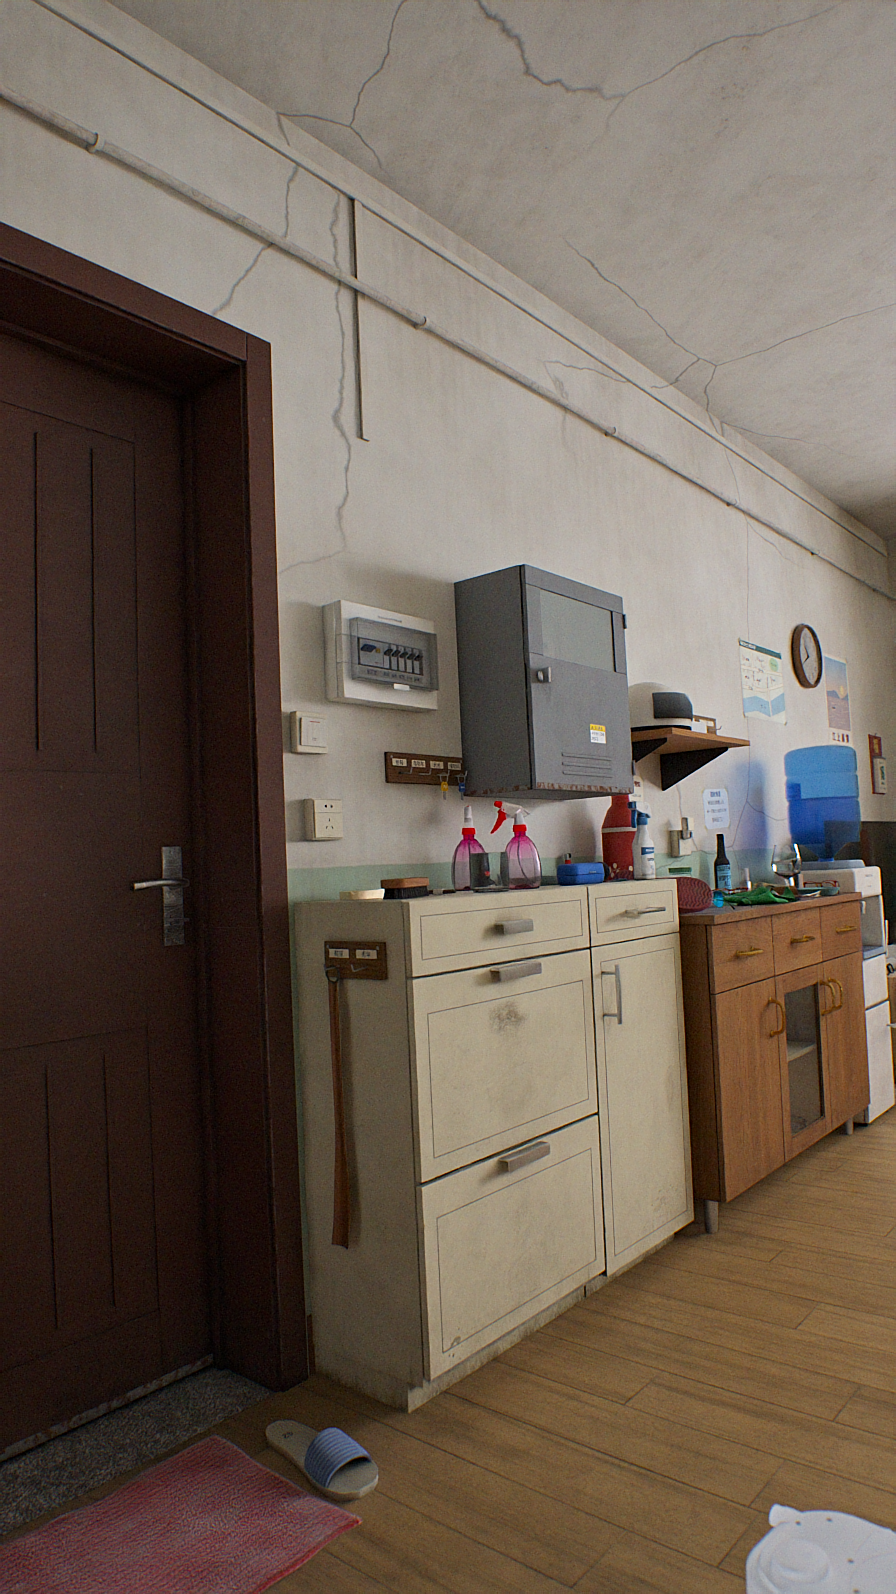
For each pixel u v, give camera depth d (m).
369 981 1.878
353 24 1.916
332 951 1.927
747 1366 1.902
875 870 3.737
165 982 1.994
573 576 2.933
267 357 2.062
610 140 2.282
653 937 2.491
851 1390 1.787
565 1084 2.152
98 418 1.970
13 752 1.791
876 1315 2.078
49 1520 1.504
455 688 2.472
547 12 1.906
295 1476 1.612
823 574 4.623
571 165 2.365
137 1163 1.916
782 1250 2.465
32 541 1.848
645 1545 1.401
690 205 2.532
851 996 3.369
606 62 2.042
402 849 2.282
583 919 2.254
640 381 3.337
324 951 1.942
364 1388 1.872
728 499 3.758
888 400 3.712
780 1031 2.815
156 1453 1.690
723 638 3.704
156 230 1.880
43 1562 1.394
